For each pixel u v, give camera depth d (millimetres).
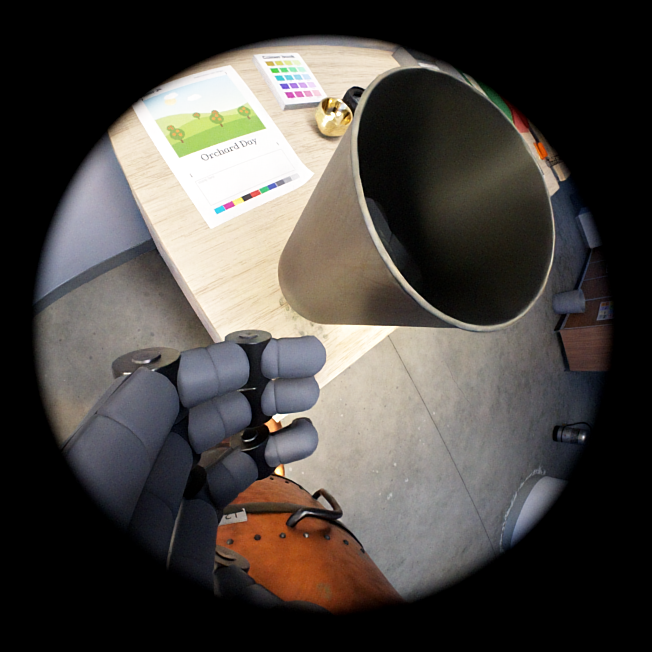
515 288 210
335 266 175
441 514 1661
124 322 1015
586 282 2934
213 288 364
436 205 327
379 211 373
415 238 370
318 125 450
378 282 141
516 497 2092
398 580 1469
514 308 181
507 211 261
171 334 1092
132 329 1026
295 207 430
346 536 295
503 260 251
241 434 73
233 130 394
